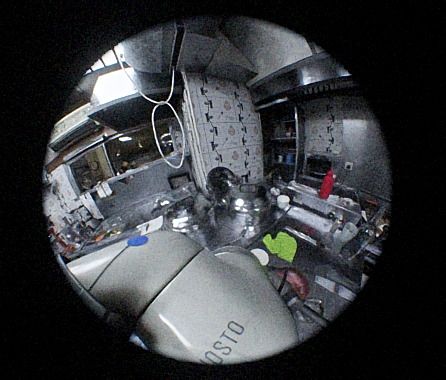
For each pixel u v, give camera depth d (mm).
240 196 590
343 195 490
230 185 936
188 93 564
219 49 313
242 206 542
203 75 536
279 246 405
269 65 399
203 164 842
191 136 767
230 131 859
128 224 771
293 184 709
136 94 412
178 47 216
